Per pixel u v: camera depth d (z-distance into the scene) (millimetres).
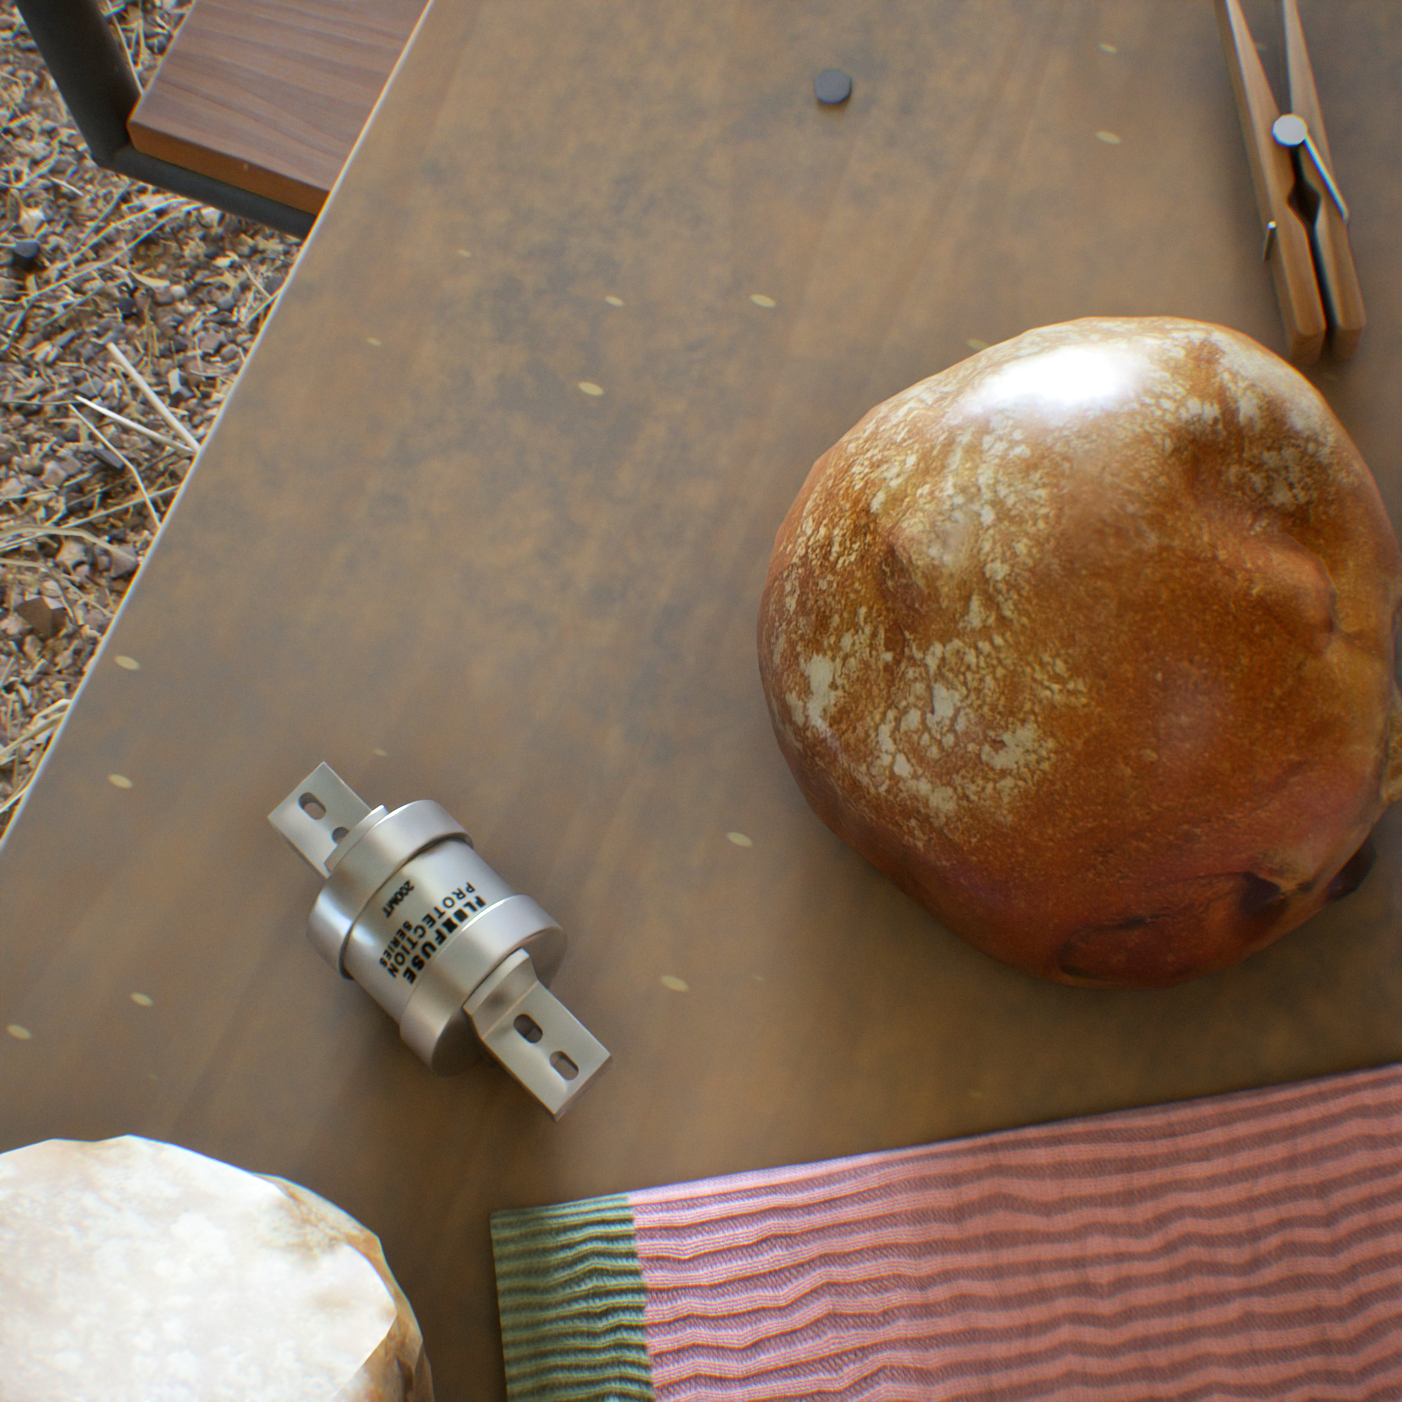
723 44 545
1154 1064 467
